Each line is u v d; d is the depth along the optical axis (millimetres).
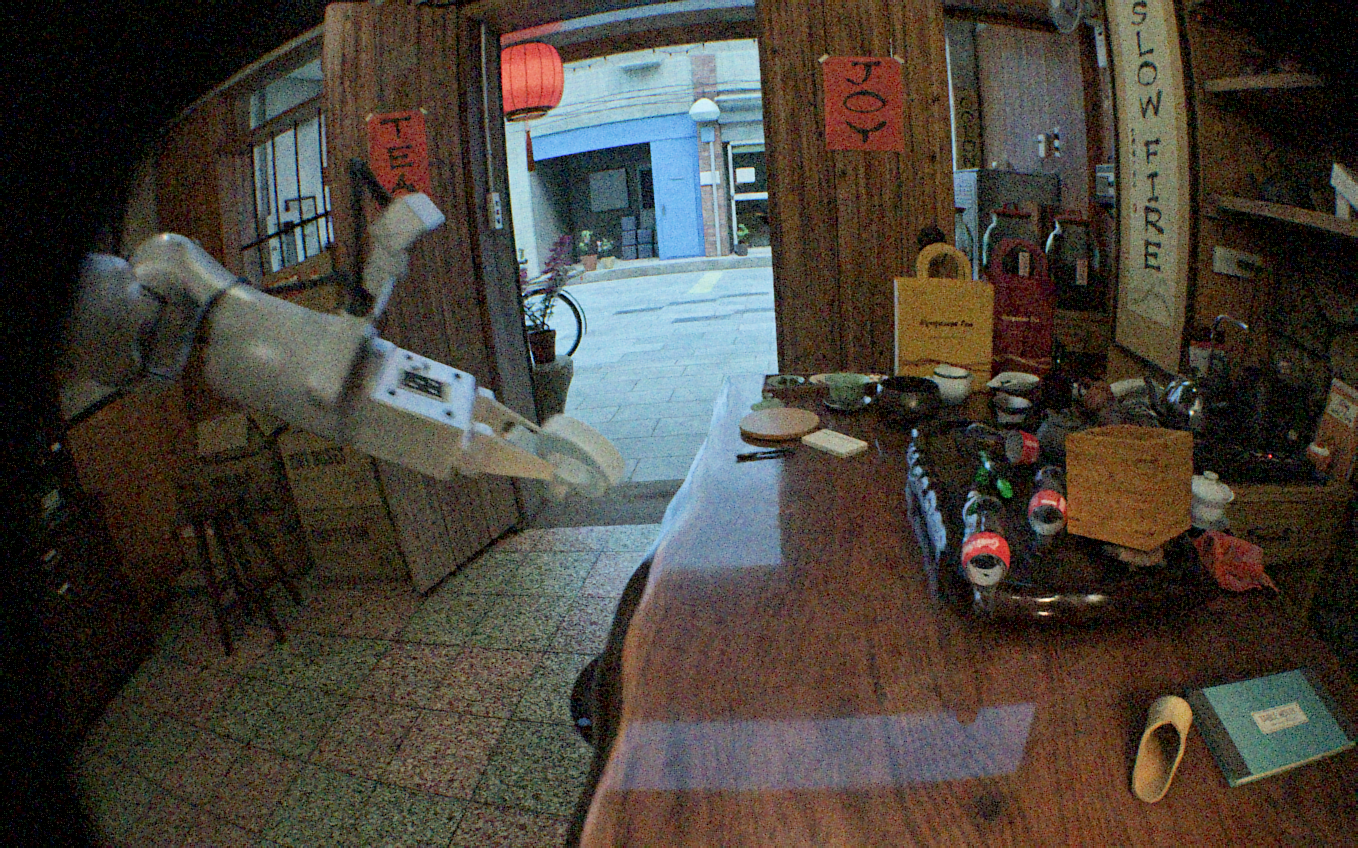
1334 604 1178
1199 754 506
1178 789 477
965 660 669
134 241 1780
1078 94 1818
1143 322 1628
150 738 1484
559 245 2834
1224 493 824
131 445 2026
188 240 254
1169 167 1280
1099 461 710
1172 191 1303
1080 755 535
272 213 2886
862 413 1349
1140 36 1164
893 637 713
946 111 1757
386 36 1402
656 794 541
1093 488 728
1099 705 587
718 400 1644
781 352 2331
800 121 1861
